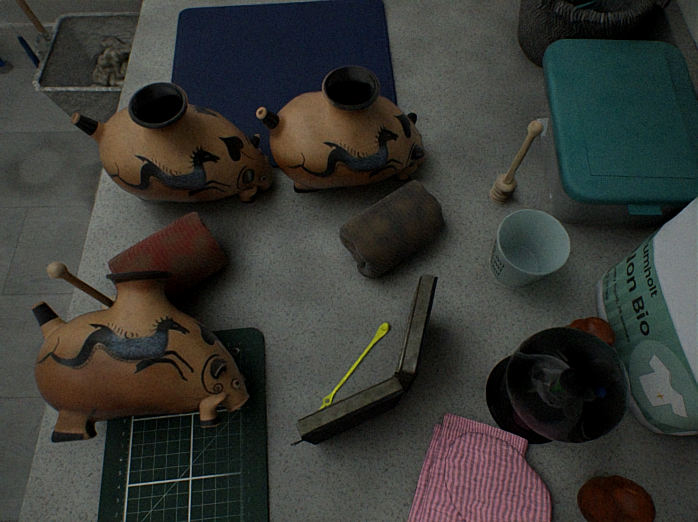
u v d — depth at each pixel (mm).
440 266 447
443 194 479
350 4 581
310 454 383
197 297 436
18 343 1336
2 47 1755
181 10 584
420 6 585
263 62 544
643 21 533
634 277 364
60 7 1622
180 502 367
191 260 401
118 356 320
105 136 407
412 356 318
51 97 1430
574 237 459
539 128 375
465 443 372
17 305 1380
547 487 364
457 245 456
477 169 490
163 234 403
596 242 456
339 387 402
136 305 343
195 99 523
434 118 517
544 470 377
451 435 379
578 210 470
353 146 404
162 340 331
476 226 464
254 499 368
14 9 1626
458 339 420
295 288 439
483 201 475
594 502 337
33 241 1462
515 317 427
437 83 536
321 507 368
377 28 565
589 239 458
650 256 346
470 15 578
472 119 516
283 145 413
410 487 373
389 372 409
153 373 322
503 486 359
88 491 373
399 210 410
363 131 400
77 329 332
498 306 432
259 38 559
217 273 446
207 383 341
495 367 406
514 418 374
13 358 1319
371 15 573
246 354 412
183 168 402
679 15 493
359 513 366
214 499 368
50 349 327
